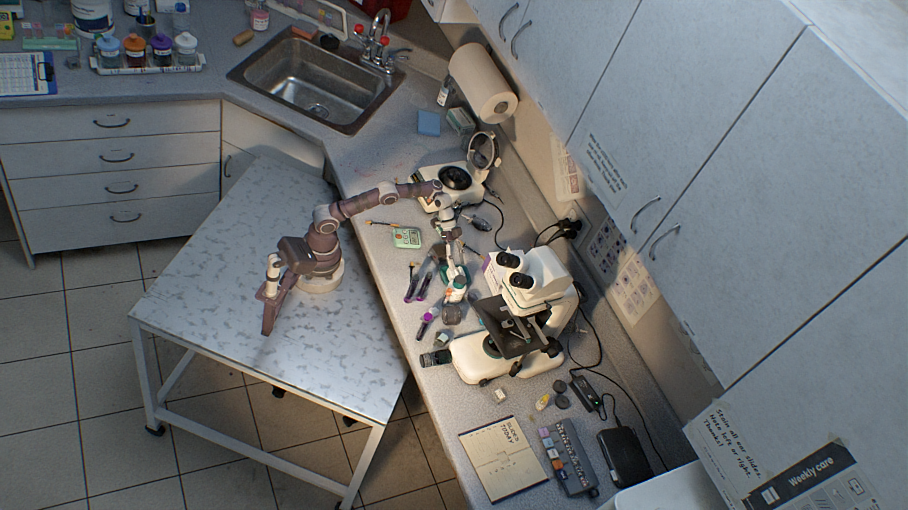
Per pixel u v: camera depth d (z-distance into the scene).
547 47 1.630
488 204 2.360
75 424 2.420
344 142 2.363
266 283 1.632
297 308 2.025
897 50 1.064
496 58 2.450
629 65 1.390
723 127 1.202
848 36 1.043
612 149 1.478
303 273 1.595
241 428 2.576
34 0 2.397
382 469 2.623
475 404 1.854
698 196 1.279
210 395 2.624
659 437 1.936
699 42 1.220
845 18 1.088
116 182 2.540
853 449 1.065
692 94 1.254
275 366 1.889
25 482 2.258
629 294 1.992
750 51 1.127
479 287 2.116
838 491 1.099
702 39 1.213
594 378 2.015
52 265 2.785
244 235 2.140
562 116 1.620
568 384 1.977
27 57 2.211
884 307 0.987
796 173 1.086
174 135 2.470
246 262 2.079
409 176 2.273
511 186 2.446
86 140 2.343
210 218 2.146
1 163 2.321
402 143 2.439
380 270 2.055
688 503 1.445
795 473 1.170
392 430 2.735
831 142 1.023
